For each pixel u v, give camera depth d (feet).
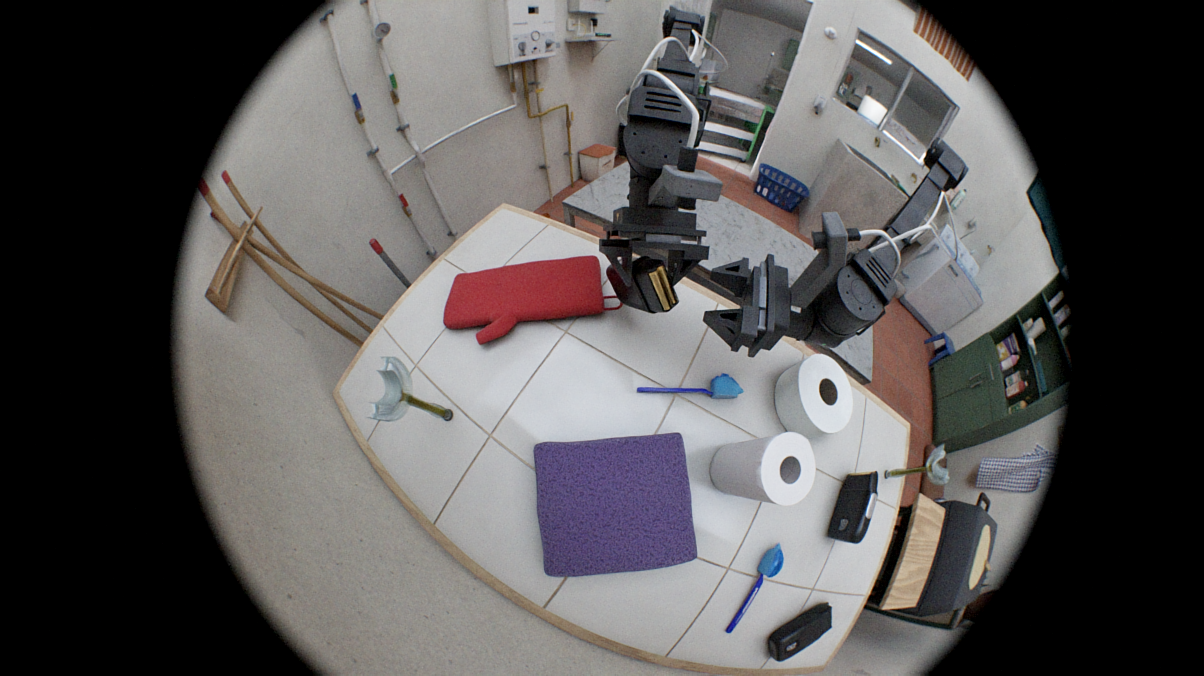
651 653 0.627
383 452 0.946
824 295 0.653
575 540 0.798
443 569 0.671
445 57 1.547
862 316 0.531
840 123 3.851
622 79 4.777
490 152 3.482
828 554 0.827
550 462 0.934
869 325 0.686
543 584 0.784
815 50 2.495
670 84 0.394
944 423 3.028
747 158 7.426
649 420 1.157
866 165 3.347
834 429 0.953
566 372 1.236
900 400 3.855
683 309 1.441
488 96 2.631
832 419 0.975
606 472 0.928
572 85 3.802
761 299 0.767
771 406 1.211
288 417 0.508
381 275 2.869
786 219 6.236
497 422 1.102
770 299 0.753
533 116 3.528
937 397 3.591
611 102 5.160
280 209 0.893
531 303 1.278
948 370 3.412
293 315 1.065
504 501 0.944
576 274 1.376
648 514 0.861
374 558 0.432
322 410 0.829
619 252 0.884
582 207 2.363
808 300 0.706
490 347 1.266
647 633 0.686
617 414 1.162
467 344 1.264
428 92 1.796
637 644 0.652
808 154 5.277
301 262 1.487
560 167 5.349
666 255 2.254
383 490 0.834
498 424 1.104
